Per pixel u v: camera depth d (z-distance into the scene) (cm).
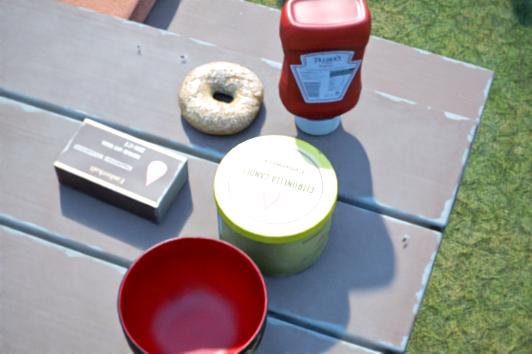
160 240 100.5
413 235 101.3
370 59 152.9
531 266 183.9
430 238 101.1
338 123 107.5
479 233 187.6
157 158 101.6
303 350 94.2
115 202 101.5
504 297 180.3
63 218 101.6
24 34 114.8
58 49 113.6
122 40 114.5
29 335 94.4
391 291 97.8
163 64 112.6
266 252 94.4
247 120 106.3
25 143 106.6
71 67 112.2
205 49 113.9
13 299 96.5
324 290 97.8
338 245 100.5
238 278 93.0
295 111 103.6
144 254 89.6
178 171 100.8
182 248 91.8
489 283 181.9
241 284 93.1
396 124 108.6
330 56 96.9
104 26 115.6
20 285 97.3
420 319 177.8
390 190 104.1
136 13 154.3
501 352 174.4
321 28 93.7
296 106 103.0
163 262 92.5
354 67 99.1
